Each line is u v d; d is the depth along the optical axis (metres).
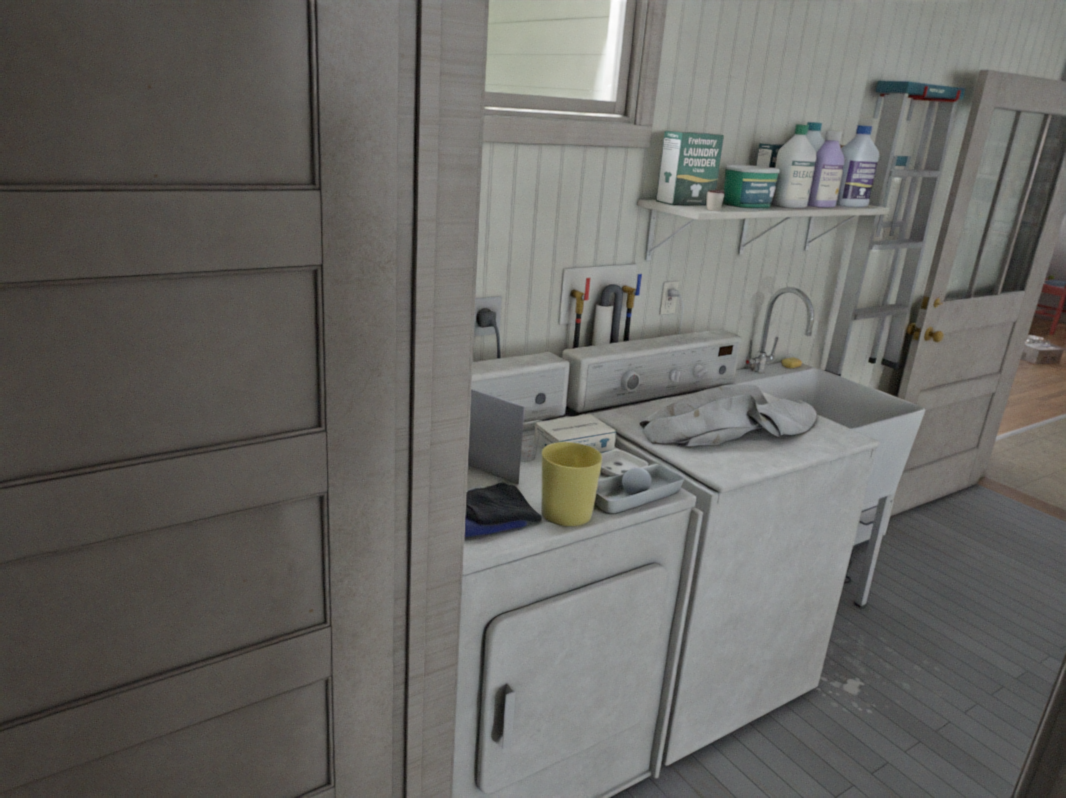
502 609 1.697
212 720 1.238
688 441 2.197
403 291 1.213
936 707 2.628
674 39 2.407
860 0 2.792
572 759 2.023
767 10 2.571
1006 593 3.306
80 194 0.894
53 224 0.889
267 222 1.022
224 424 1.089
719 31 2.492
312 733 1.361
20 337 0.916
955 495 4.153
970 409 3.970
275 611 1.236
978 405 4.004
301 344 1.114
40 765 1.092
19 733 1.061
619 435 2.263
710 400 2.433
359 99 1.036
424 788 1.618
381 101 1.053
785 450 2.186
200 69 0.929
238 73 0.953
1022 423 5.255
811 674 2.581
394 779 1.561
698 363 2.611
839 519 2.343
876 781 2.315
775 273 3.035
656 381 2.529
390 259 1.137
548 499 1.756
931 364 3.605
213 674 1.200
